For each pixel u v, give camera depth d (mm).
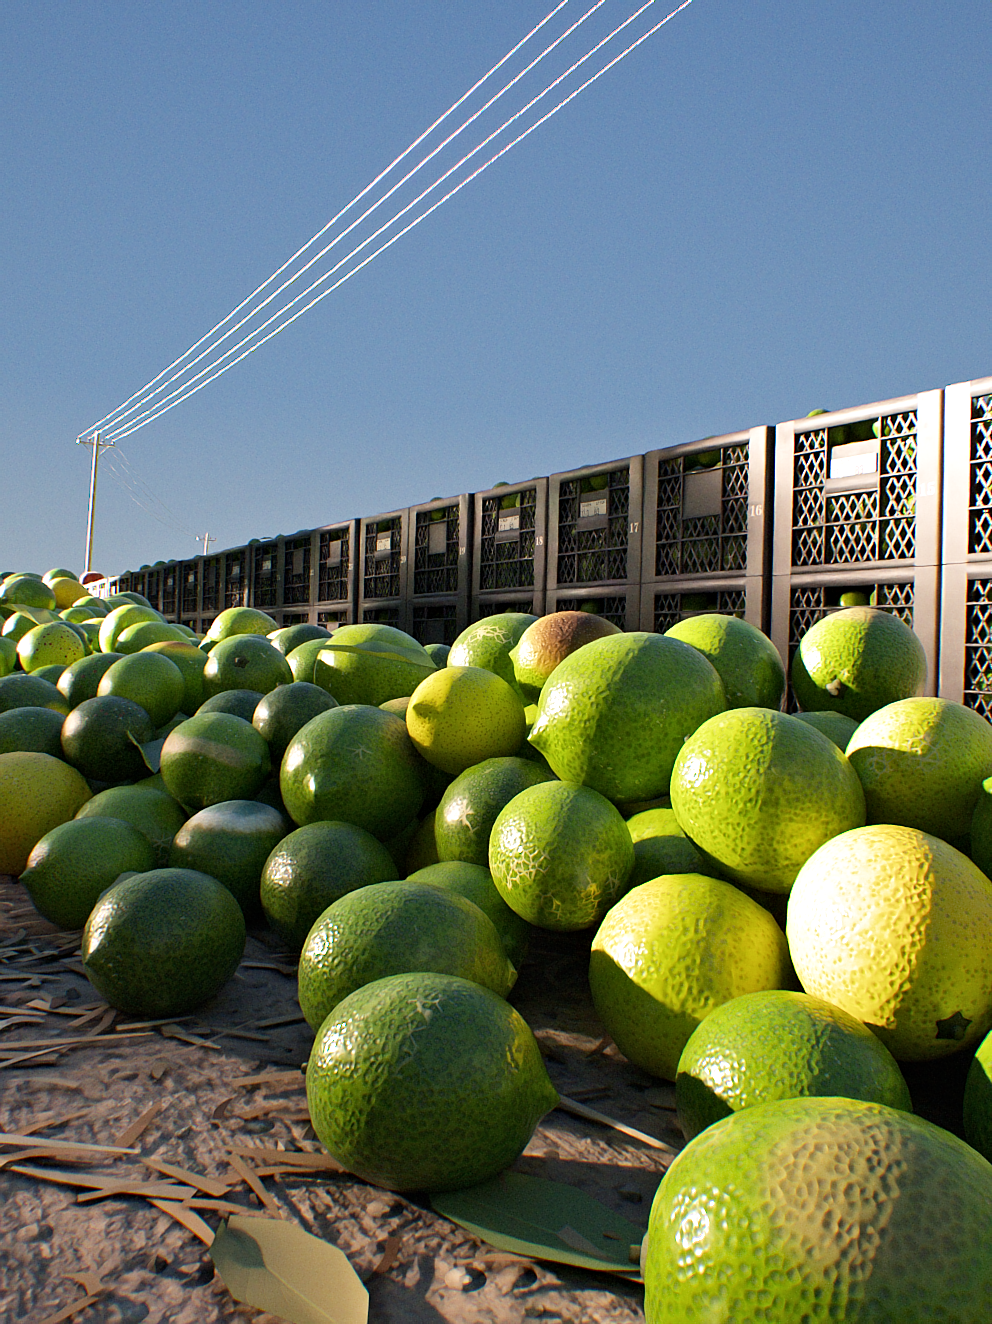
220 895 343
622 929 290
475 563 2821
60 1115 257
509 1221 213
